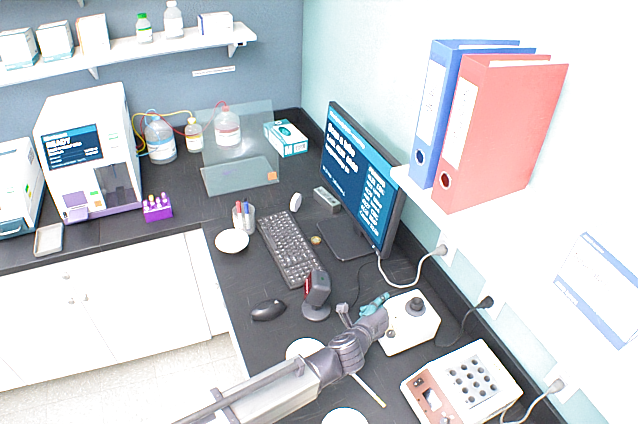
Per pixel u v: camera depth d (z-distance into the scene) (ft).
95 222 4.757
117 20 4.816
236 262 4.395
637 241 2.037
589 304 1.830
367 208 4.061
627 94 1.903
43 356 5.181
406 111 4.042
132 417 5.615
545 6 2.233
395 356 3.583
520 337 3.168
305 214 5.091
